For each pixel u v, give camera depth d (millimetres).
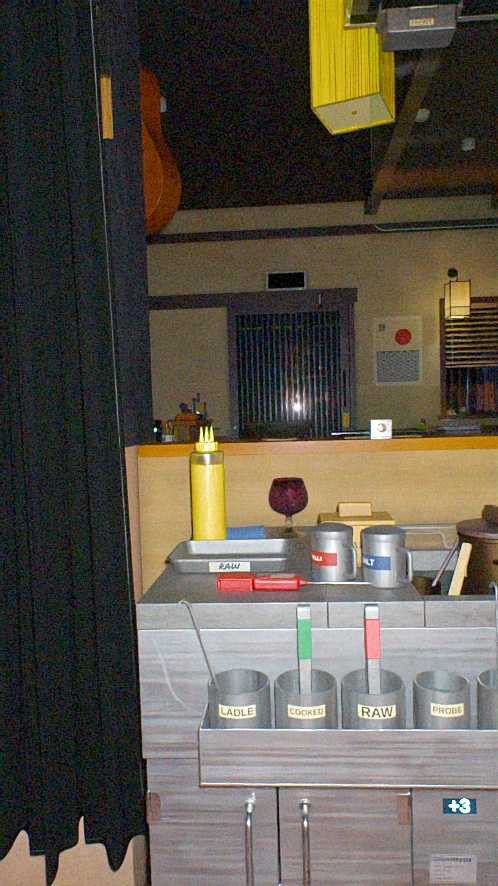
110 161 1397
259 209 5482
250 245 5503
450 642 924
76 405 1283
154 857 988
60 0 1155
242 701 858
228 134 4039
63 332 1272
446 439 1522
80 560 1301
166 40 3001
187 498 1571
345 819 965
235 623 940
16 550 1283
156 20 2846
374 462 1537
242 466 1558
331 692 866
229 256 5520
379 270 5443
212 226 5516
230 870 981
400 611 923
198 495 1267
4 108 1151
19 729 1377
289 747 852
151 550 1584
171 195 1818
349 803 963
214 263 5531
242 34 2971
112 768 1246
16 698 1367
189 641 950
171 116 3771
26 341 1196
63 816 1313
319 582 997
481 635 921
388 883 966
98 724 1318
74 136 1187
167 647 952
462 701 850
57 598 1294
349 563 1028
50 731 1249
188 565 1103
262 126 3939
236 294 5456
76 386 1281
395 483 1536
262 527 1395
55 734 1299
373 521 1118
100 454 1249
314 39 1625
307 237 5468
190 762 976
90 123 1255
